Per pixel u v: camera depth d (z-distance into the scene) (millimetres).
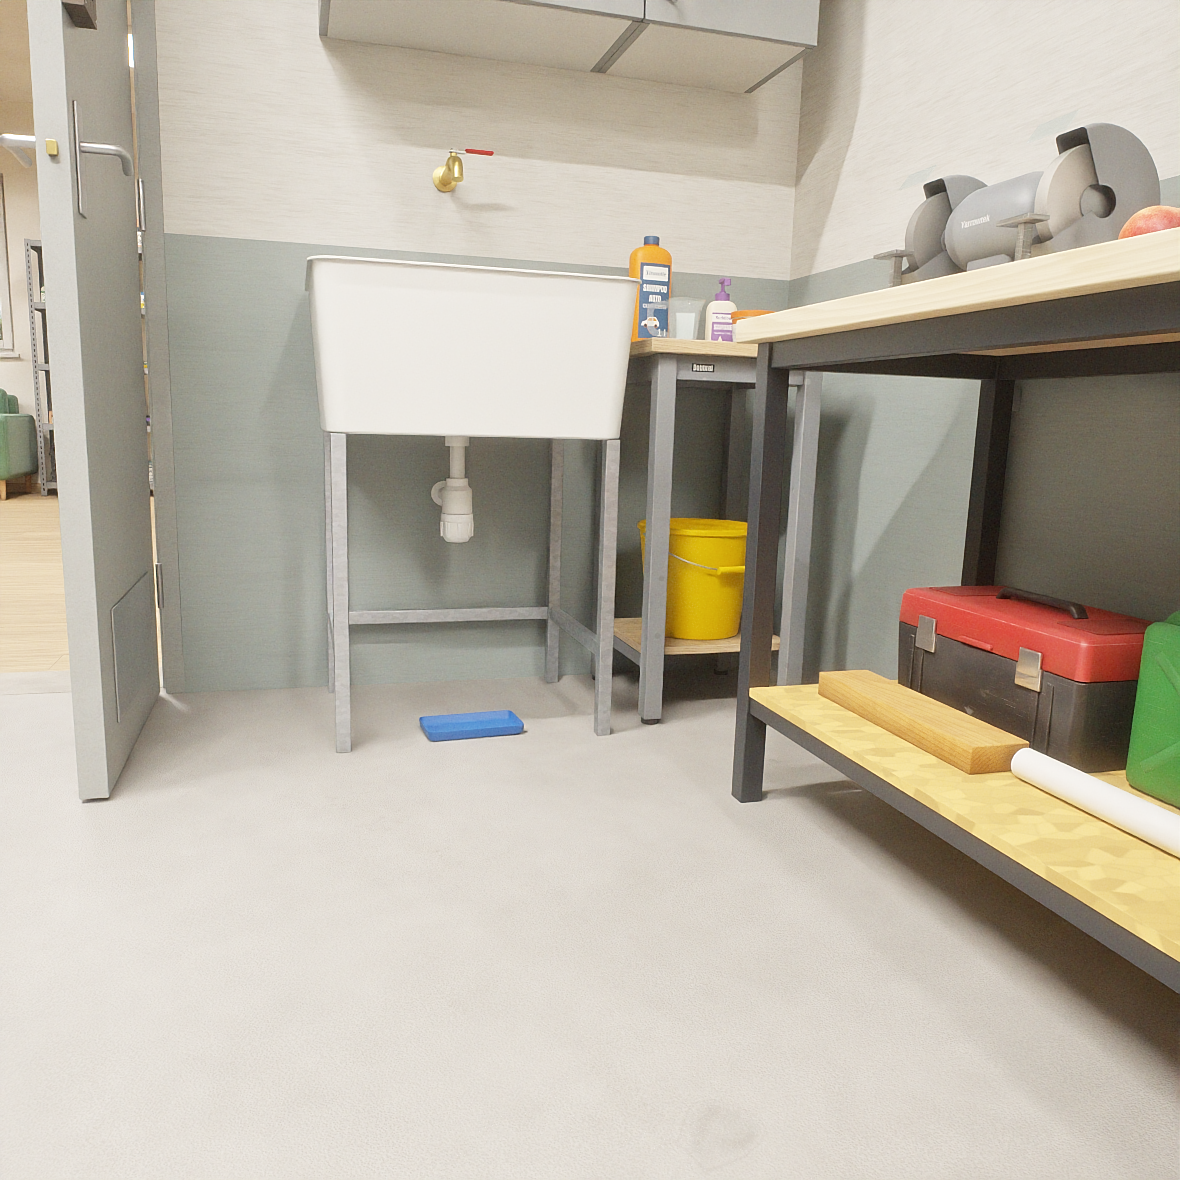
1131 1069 979
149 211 2012
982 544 1695
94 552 1510
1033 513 1646
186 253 2045
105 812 1536
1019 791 1175
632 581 2465
